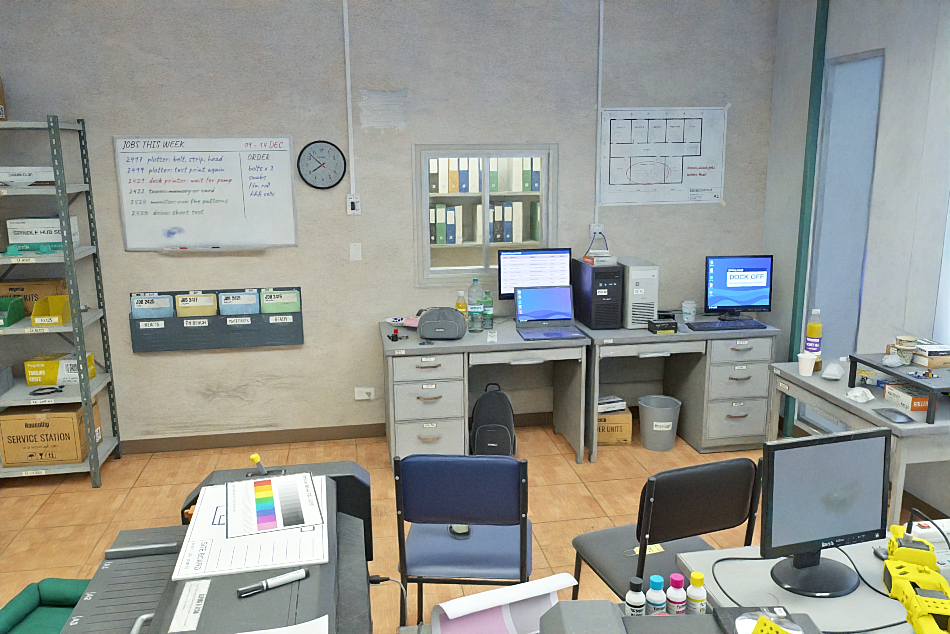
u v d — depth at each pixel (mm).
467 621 1594
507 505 2318
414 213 4531
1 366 4130
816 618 1665
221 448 4627
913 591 885
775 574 1816
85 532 3611
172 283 4393
